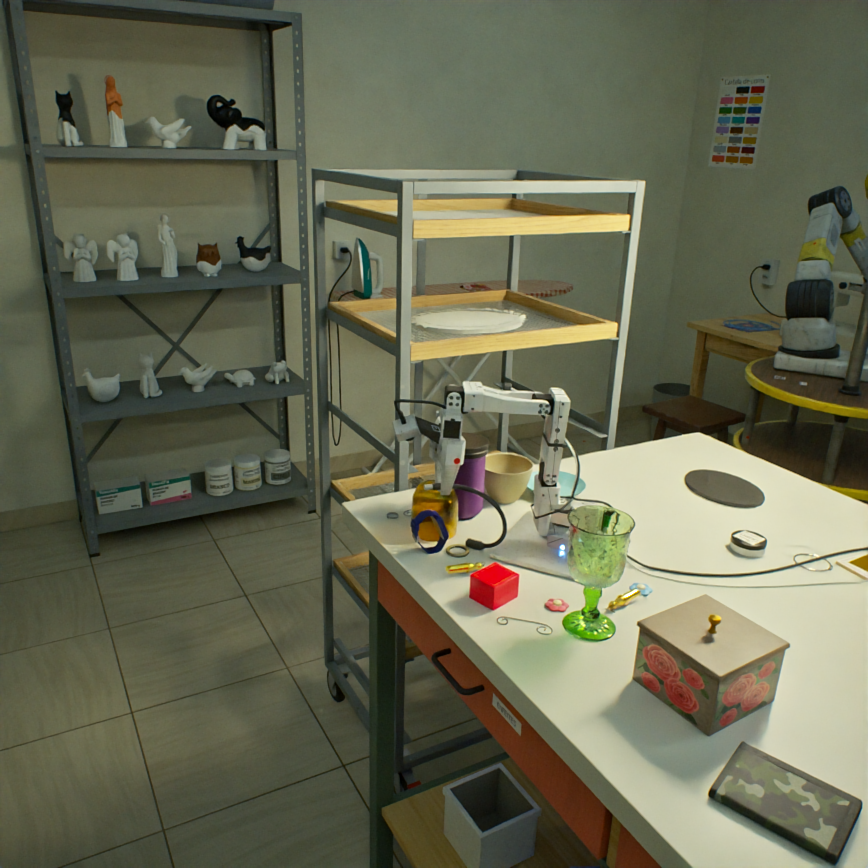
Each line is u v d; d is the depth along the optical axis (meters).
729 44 3.879
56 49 2.730
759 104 3.779
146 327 3.177
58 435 3.153
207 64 2.969
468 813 1.606
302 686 2.340
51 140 2.811
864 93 3.331
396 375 1.531
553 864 1.537
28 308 2.953
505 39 3.500
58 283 2.637
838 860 0.751
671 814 0.797
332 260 3.456
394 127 3.392
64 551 3.036
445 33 3.362
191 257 3.171
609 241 4.145
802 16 3.524
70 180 2.880
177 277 2.912
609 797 0.840
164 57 2.894
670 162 4.164
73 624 2.597
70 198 2.899
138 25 2.822
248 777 2.007
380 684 1.540
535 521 1.283
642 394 4.631
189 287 2.845
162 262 2.906
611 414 1.818
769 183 3.798
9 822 1.858
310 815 1.901
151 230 3.067
